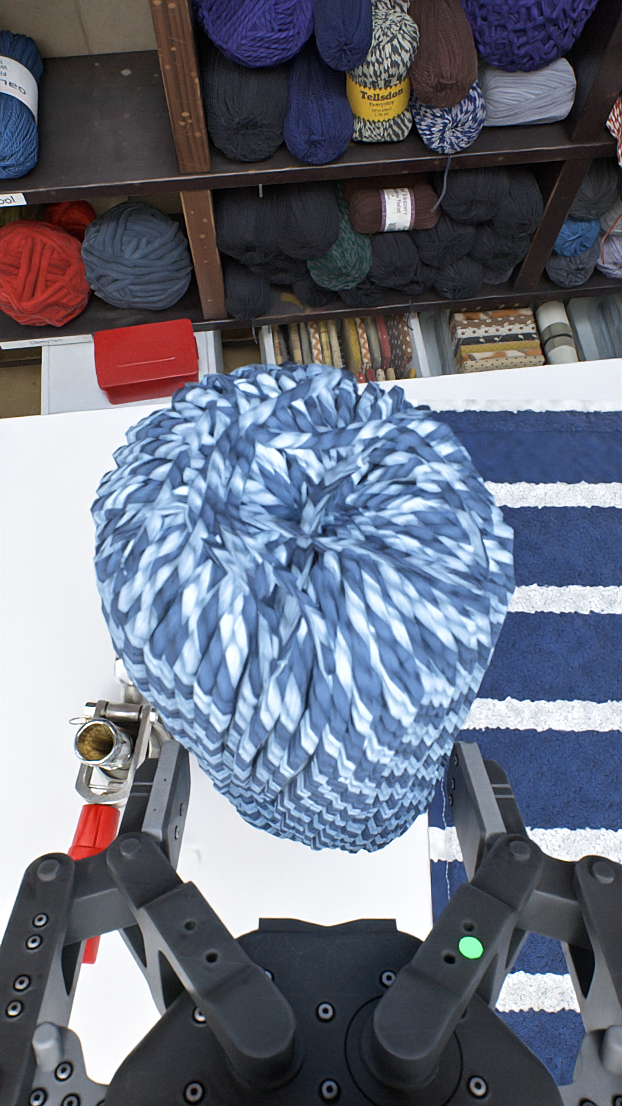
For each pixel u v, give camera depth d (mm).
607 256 1116
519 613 481
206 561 125
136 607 128
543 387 546
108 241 1019
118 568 134
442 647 128
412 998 138
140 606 127
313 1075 134
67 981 169
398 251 1034
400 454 134
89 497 515
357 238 1027
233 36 765
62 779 449
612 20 776
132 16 934
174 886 169
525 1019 400
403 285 1126
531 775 445
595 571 491
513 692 463
